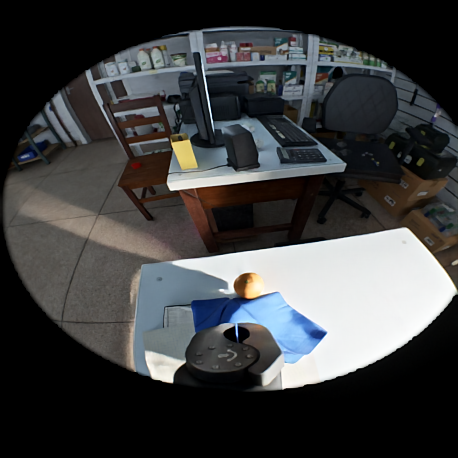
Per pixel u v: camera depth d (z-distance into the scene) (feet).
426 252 1.247
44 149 8.217
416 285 1.075
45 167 7.621
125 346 2.669
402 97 4.623
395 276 1.138
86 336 2.734
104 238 4.432
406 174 3.921
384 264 1.209
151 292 1.143
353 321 0.960
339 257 1.275
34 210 5.370
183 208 5.114
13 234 4.601
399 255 1.250
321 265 1.238
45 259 3.979
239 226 3.700
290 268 1.234
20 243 4.347
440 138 3.204
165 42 6.151
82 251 4.153
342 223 4.477
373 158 3.441
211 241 3.618
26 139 6.773
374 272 1.173
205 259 1.313
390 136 4.116
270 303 0.981
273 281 1.173
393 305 1.001
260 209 4.957
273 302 0.991
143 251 4.120
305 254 1.308
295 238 4.007
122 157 7.646
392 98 3.288
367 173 3.250
